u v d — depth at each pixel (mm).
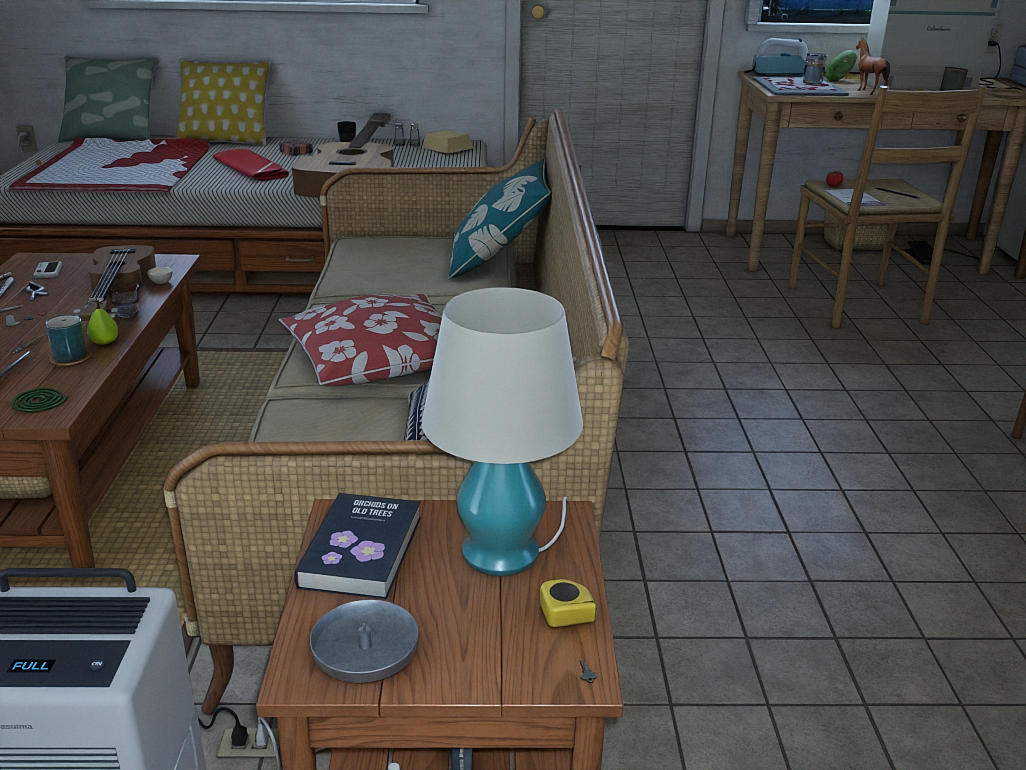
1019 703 2103
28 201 3736
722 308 3974
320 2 4330
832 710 2074
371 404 2353
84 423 2385
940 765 1951
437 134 4332
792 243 4688
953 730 2032
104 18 4339
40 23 4343
